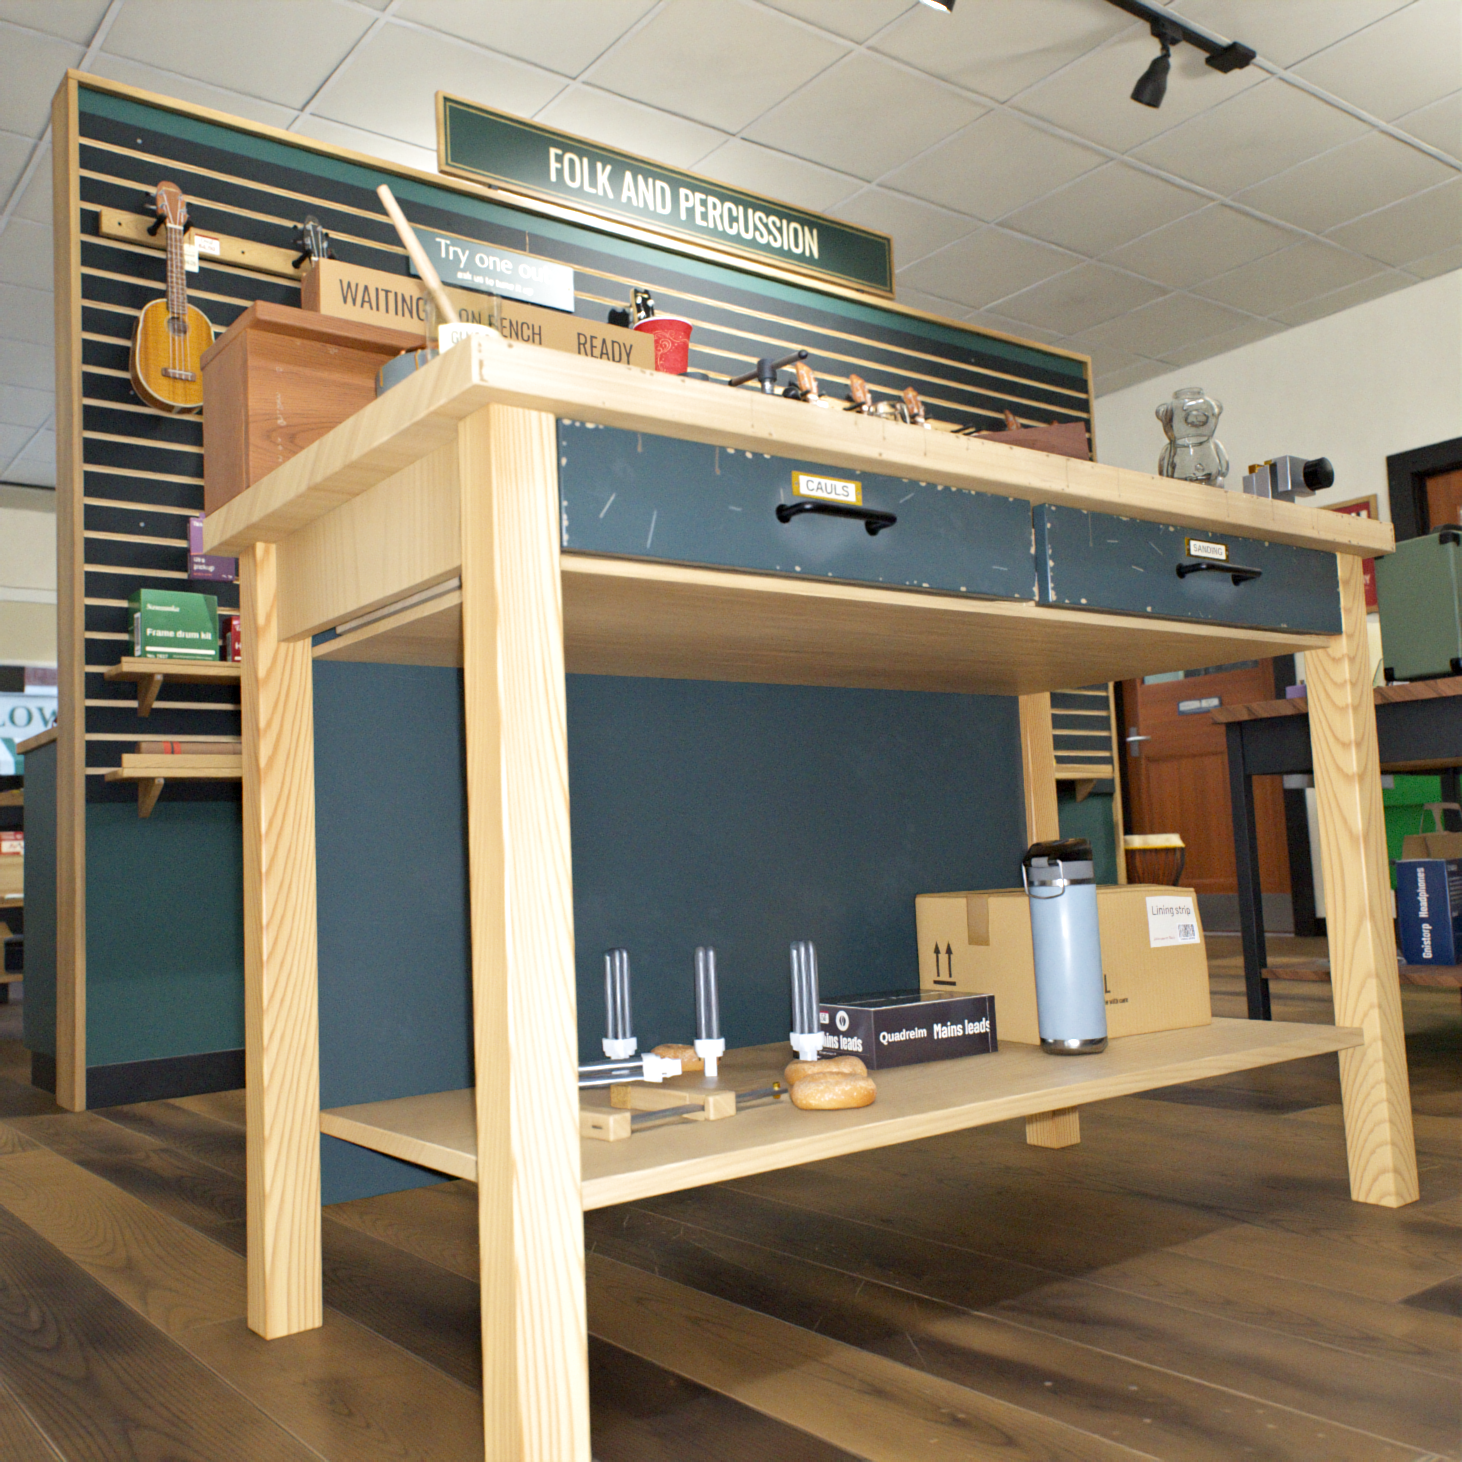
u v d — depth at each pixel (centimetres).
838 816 203.8
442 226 382.4
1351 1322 138.6
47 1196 223.2
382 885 161.1
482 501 112.8
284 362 151.4
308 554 148.0
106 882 316.8
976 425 504.8
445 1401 128.0
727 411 122.7
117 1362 143.3
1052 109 472.1
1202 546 168.5
